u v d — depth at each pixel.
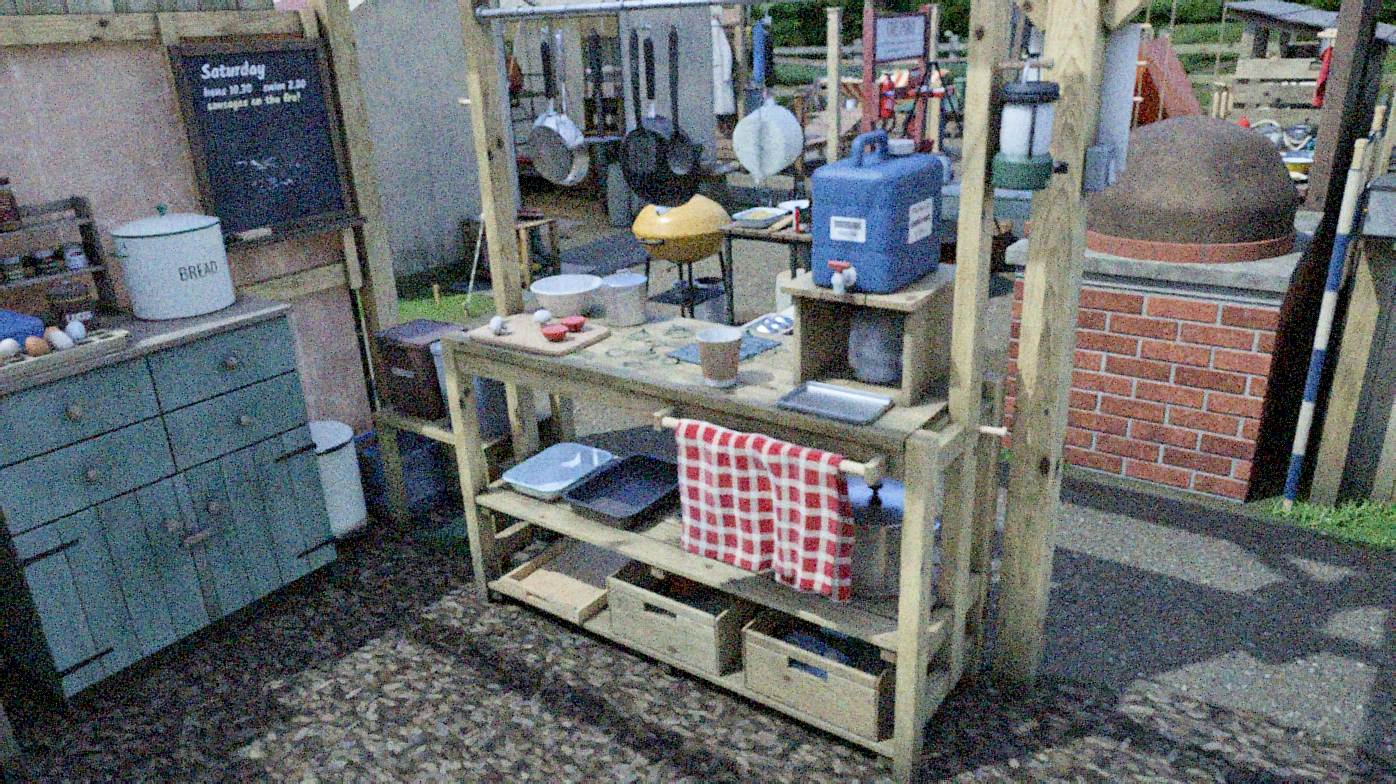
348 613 2.871
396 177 6.005
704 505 2.117
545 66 2.481
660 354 2.371
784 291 2.027
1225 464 3.244
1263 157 3.090
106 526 2.440
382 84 5.801
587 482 2.691
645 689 2.484
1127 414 3.381
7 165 2.560
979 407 2.028
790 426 1.988
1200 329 3.153
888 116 6.546
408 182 6.080
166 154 2.882
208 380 2.587
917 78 7.144
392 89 5.861
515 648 2.672
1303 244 3.278
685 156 2.191
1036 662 2.378
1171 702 2.351
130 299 2.653
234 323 2.602
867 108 6.616
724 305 5.249
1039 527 2.209
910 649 1.998
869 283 1.923
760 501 2.042
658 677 2.527
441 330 3.091
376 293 3.452
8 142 2.552
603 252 7.191
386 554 3.186
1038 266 2.017
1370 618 2.630
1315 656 2.490
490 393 2.866
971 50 1.741
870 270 1.912
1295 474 3.128
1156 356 3.260
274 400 2.755
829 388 2.080
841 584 2.019
